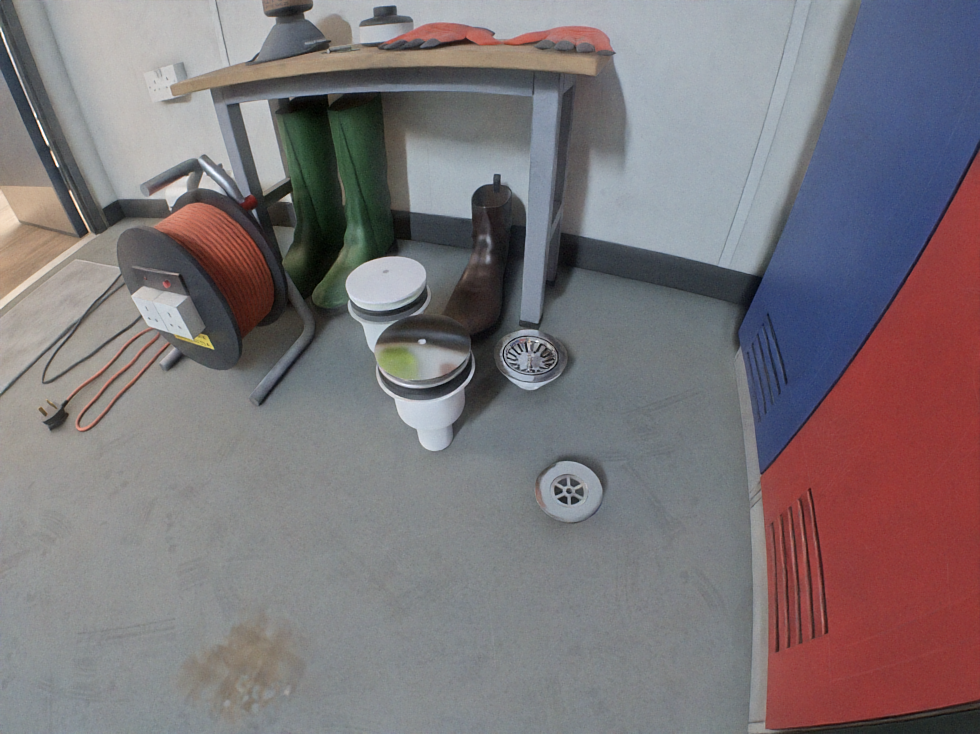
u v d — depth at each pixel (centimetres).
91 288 91.1
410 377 44.2
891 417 25.8
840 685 21.9
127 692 32.8
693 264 82.2
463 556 48.4
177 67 78.7
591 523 51.3
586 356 72.5
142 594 41.3
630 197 77.9
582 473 52.3
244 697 35.0
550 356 65.8
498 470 56.9
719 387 67.4
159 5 69.0
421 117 78.6
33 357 71.4
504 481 55.7
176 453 56.9
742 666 37.4
